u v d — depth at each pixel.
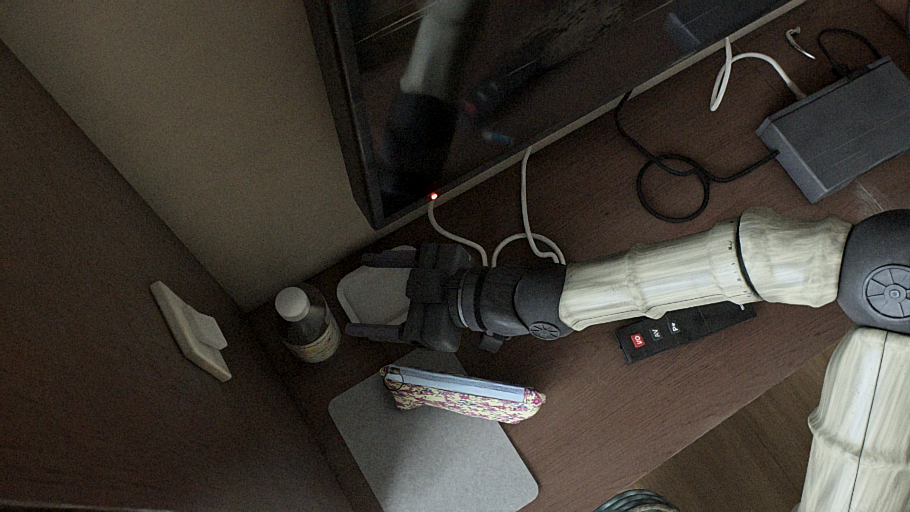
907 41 1.097
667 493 1.580
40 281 0.249
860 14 1.113
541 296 0.711
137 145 0.549
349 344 0.921
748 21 0.761
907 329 0.516
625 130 1.035
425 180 0.642
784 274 0.563
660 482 1.588
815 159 0.971
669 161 1.019
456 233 0.976
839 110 0.999
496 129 0.635
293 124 0.640
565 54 0.584
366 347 0.920
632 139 1.016
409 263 0.826
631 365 0.916
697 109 1.049
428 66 0.488
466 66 0.516
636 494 1.339
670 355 0.922
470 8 0.458
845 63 1.081
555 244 0.967
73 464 0.194
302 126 0.650
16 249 0.244
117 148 0.540
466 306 0.748
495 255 0.959
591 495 0.861
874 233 0.525
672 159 1.020
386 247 0.967
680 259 0.621
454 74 0.516
